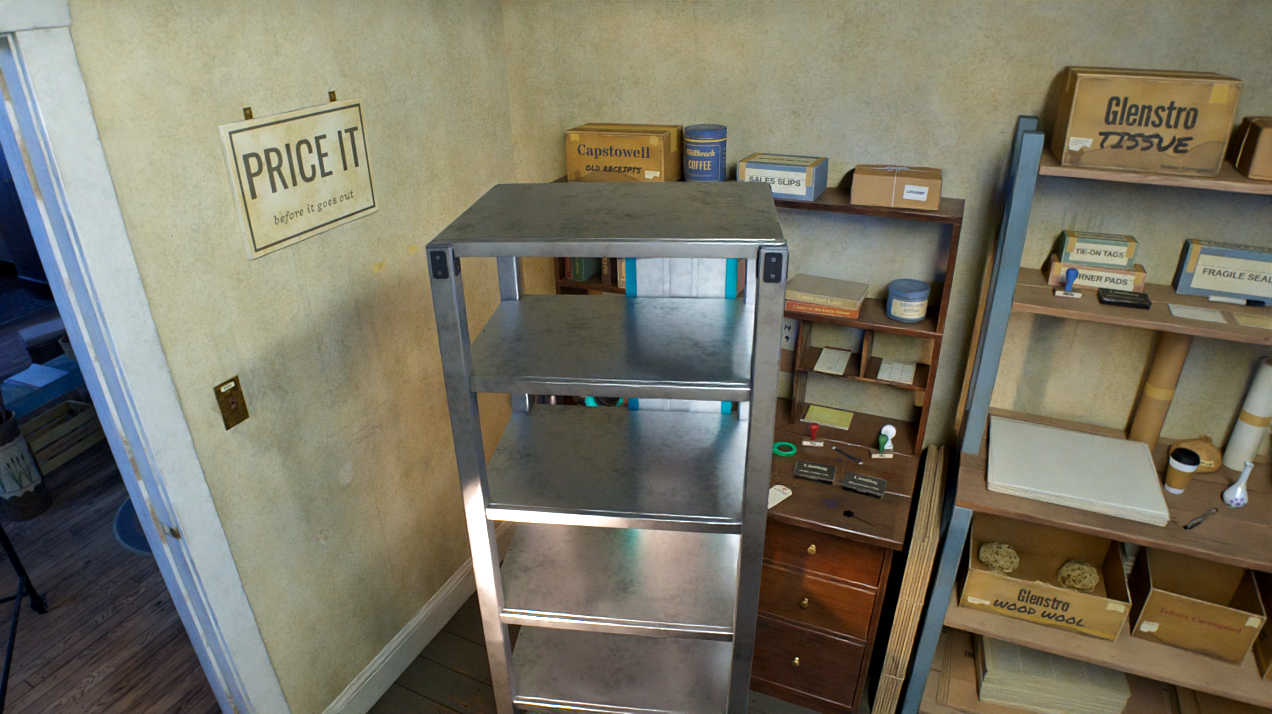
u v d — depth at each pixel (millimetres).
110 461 3738
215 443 1660
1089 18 1640
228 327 1641
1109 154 1519
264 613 1875
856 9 1875
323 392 1945
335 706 2173
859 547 1895
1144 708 1977
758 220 1124
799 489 2009
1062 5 1655
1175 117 1434
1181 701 1953
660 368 1205
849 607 1990
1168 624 1743
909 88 1897
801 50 1984
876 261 2134
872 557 1889
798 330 2327
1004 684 2016
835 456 2141
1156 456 1864
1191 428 1901
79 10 1224
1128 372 1924
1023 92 1774
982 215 1944
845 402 2370
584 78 2315
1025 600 1860
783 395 2465
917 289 1990
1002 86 1791
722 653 1648
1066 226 1854
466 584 2732
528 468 1431
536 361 1251
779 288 1041
